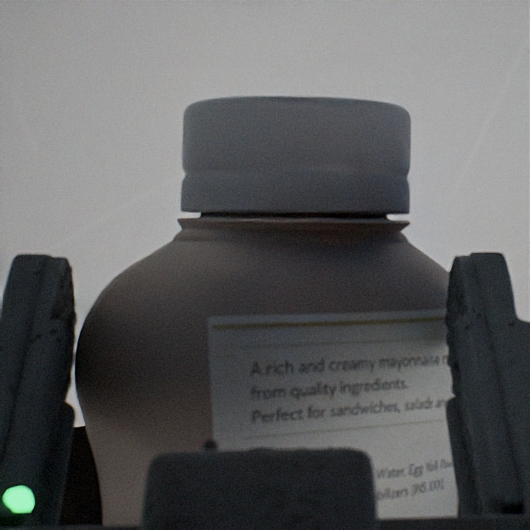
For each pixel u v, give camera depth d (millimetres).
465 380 247
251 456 184
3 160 551
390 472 281
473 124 655
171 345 263
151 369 262
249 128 278
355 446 275
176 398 262
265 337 267
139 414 263
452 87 631
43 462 240
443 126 647
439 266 306
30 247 590
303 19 566
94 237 601
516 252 740
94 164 573
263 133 277
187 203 289
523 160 689
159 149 582
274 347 267
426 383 287
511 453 230
